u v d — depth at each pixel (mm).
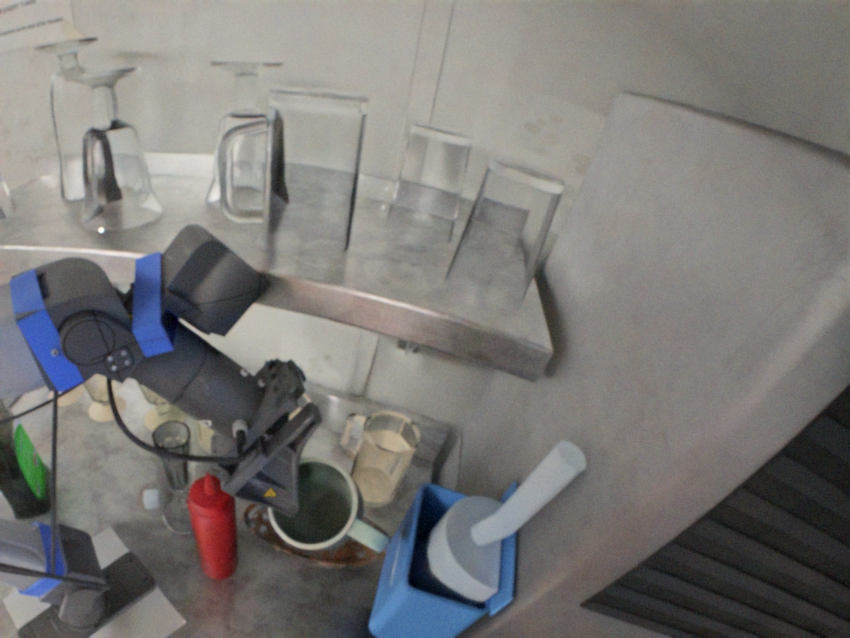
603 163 277
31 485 599
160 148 475
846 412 99
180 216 399
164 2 313
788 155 86
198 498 475
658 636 275
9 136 492
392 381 677
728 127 119
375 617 451
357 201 447
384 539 389
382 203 450
